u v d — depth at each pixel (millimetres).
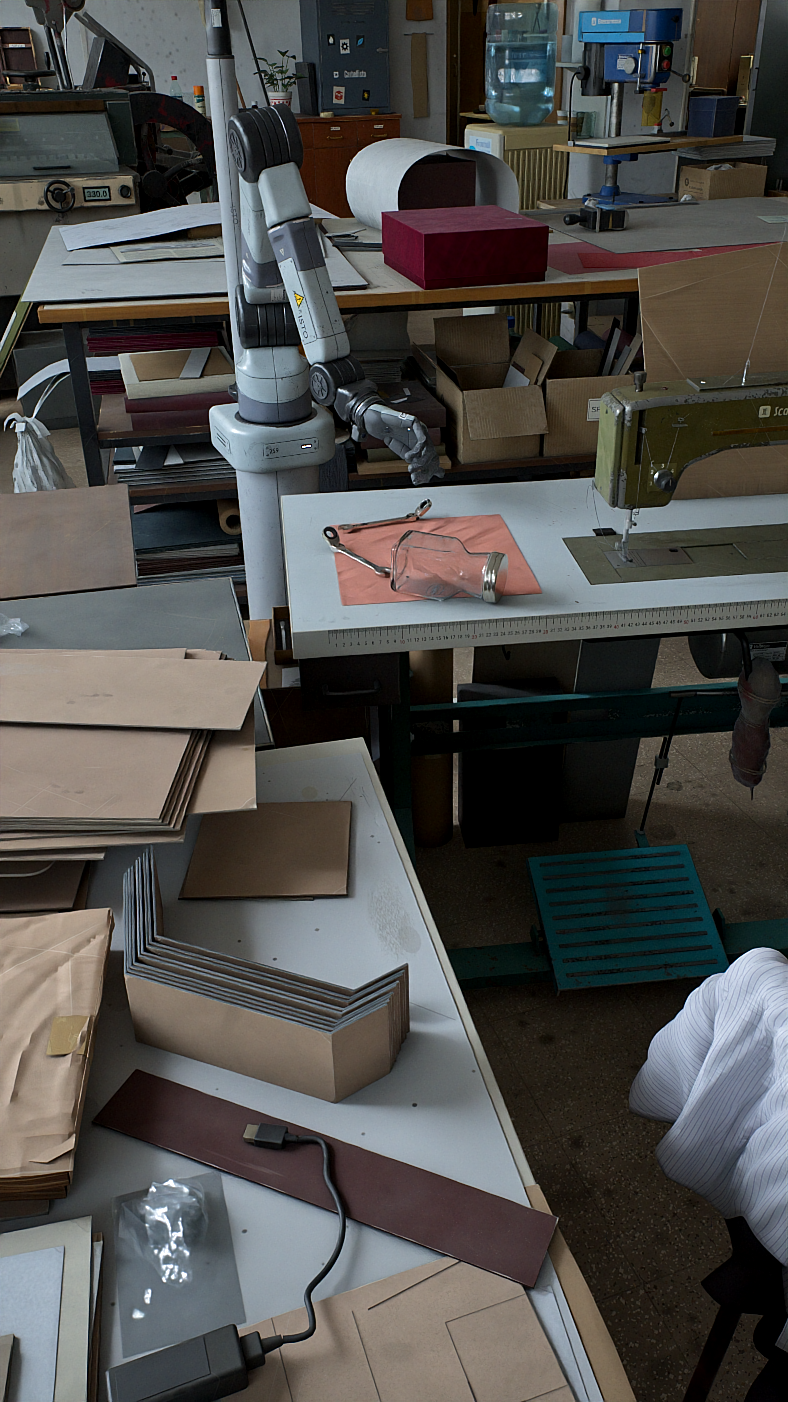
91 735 1155
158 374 2942
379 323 3385
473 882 2288
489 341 3305
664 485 1618
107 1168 828
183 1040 905
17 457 3589
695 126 4297
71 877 1092
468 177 3580
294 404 2259
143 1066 907
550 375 3391
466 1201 795
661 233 3489
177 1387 673
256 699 1403
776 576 1689
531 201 4600
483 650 2256
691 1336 1501
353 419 1958
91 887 1097
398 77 7943
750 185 4267
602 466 1684
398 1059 909
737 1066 964
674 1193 1679
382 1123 856
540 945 2019
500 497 1991
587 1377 697
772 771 2611
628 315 4141
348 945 1022
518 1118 1796
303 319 1945
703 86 11078
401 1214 786
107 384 3230
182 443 2983
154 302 2755
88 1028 879
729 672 1891
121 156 5180
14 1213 795
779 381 1625
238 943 1026
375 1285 745
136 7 7366
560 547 1796
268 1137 834
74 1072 842
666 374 1888
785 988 934
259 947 1022
